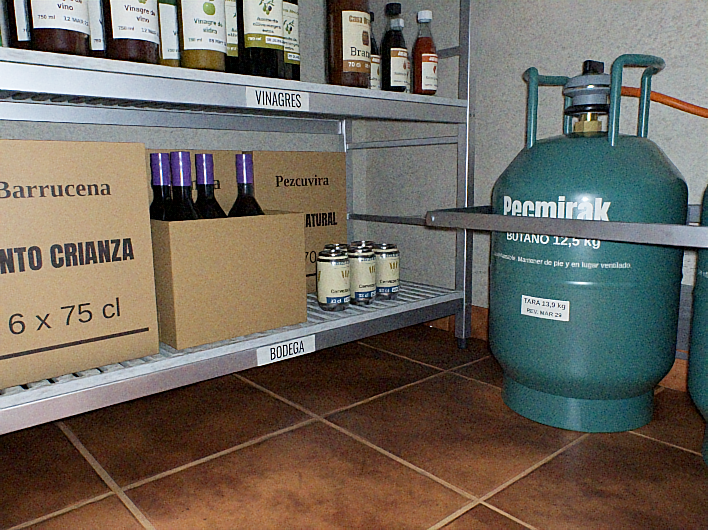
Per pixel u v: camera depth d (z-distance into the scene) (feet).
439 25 4.583
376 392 3.533
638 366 2.815
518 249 2.952
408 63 4.087
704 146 3.271
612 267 2.723
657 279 2.770
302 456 2.753
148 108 3.997
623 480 2.509
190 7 2.791
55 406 2.486
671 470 2.588
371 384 3.666
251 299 3.165
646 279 2.747
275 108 3.022
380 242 5.400
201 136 4.323
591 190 2.692
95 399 2.594
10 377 2.435
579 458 2.702
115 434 3.016
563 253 2.782
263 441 2.912
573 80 3.002
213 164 3.333
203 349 2.934
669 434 2.936
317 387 3.628
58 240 2.499
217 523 2.239
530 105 3.011
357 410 3.273
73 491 2.482
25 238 2.413
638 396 2.973
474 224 2.947
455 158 4.615
